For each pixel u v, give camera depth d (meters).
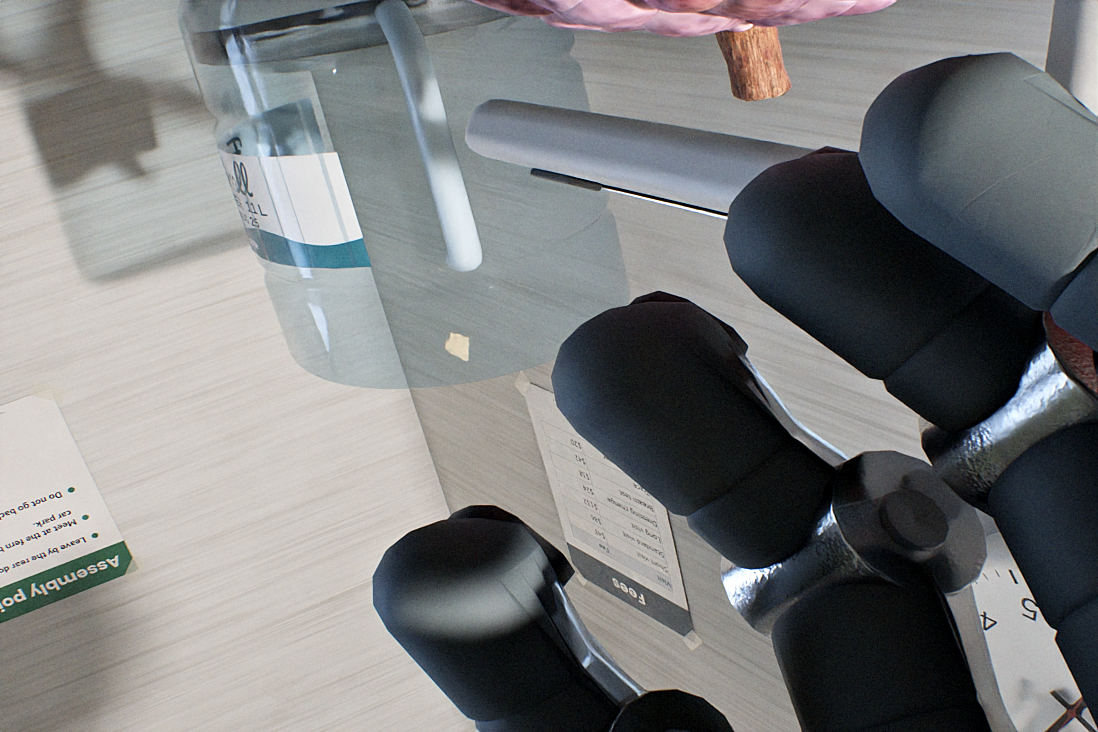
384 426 1.633
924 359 0.094
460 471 1.625
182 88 1.342
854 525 0.098
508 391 1.391
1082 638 0.084
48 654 1.490
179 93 1.342
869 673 0.093
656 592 1.331
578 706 0.097
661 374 0.102
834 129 0.797
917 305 0.093
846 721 0.093
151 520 1.506
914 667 0.092
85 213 1.336
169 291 1.419
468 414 1.513
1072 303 0.077
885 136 0.081
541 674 0.097
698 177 0.314
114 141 1.324
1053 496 0.088
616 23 0.137
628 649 1.469
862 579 0.097
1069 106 0.077
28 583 1.445
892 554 0.098
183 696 1.614
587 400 0.104
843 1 0.132
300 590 1.653
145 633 1.553
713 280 0.987
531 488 1.468
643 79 0.932
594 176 0.351
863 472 0.102
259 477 1.564
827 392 0.938
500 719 0.099
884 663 0.093
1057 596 0.087
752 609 0.106
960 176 0.078
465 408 1.512
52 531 1.440
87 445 1.430
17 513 1.409
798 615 0.099
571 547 1.453
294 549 1.627
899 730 0.090
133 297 1.399
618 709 0.099
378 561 1.702
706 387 0.102
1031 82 0.078
